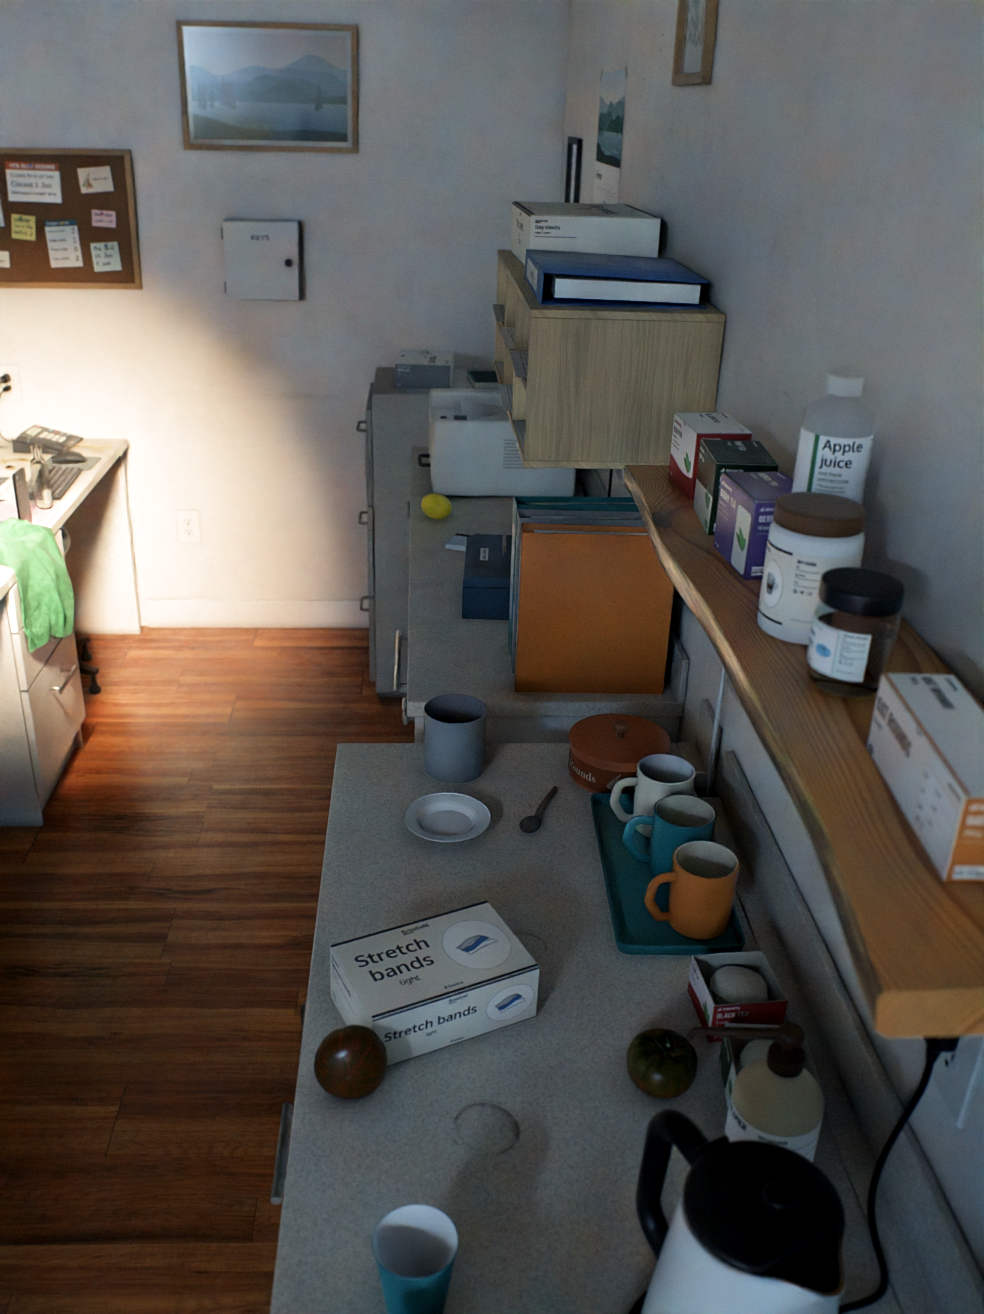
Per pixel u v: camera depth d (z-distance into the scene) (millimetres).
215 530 4243
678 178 2077
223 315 3913
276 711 3815
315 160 3719
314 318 3936
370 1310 982
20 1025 2494
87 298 3862
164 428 4069
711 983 1313
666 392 1801
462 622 2298
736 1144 885
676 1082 1182
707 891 1400
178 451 4107
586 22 3206
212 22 3513
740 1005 1265
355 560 4325
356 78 3606
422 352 3687
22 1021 2506
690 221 1987
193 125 3647
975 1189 958
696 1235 819
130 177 3692
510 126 3708
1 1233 2030
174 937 2778
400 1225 986
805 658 1023
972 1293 929
